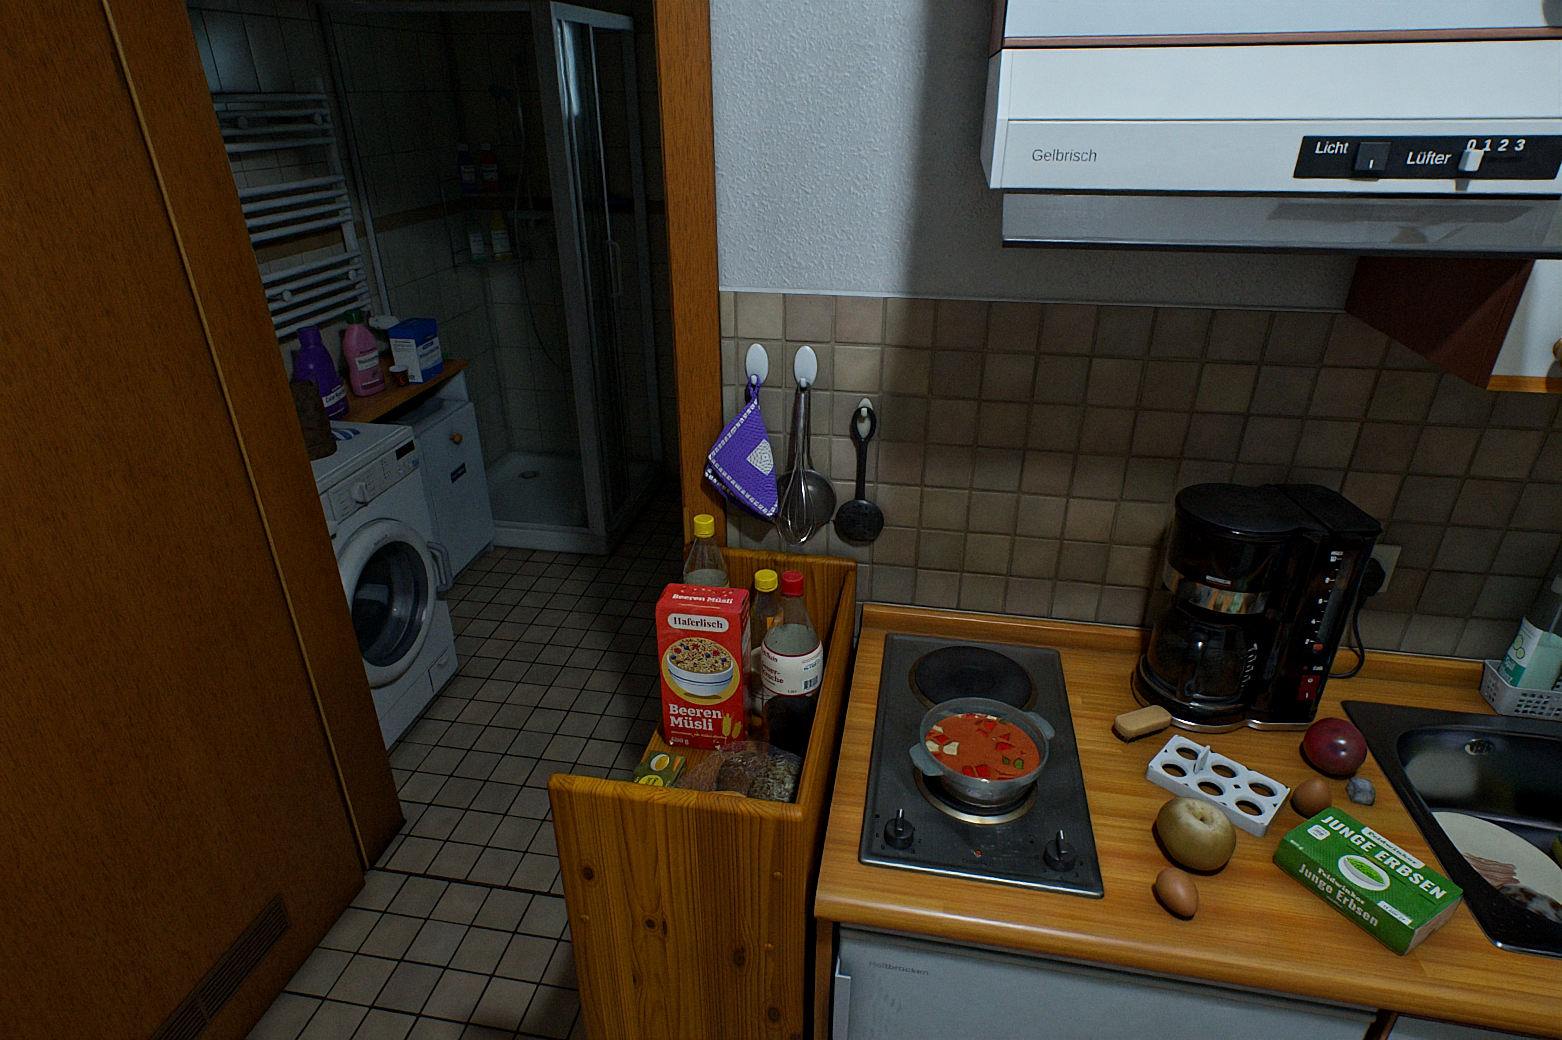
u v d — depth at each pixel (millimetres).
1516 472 1238
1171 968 959
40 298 1230
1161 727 1259
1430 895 973
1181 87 782
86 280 1291
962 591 1479
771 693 1372
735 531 1506
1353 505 1198
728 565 1489
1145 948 965
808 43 1160
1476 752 1297
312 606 1845
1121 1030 1041
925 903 1012
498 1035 1756
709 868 1005
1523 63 744
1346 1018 969
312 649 1856
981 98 1153
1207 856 1022
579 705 2678
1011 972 1031
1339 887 995
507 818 2268
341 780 1993
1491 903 1014
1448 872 1052
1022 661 1427
